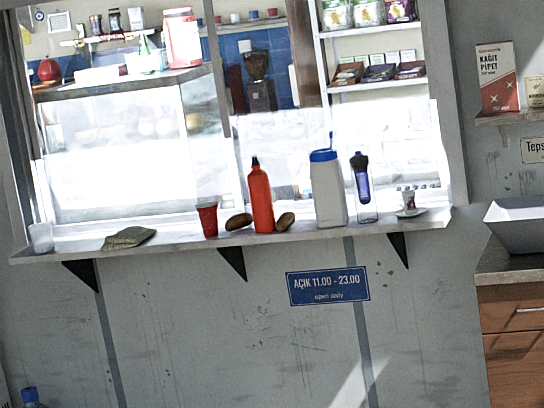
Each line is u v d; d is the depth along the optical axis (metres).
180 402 4.356
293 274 4.178
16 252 4.260
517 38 3.898
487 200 4.050
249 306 4.229
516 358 3.631
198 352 4.295
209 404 4.347
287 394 4.306
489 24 3.894
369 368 4.247
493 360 3.639
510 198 3.923
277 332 4.245
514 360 3.633
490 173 4.024
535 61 3.913
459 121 3.914
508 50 3.778
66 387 4.387
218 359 4.295
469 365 4.212
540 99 3.848
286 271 4.181
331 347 4.241
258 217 3.908
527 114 3.758
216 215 3.956
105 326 4.302
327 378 4.275
